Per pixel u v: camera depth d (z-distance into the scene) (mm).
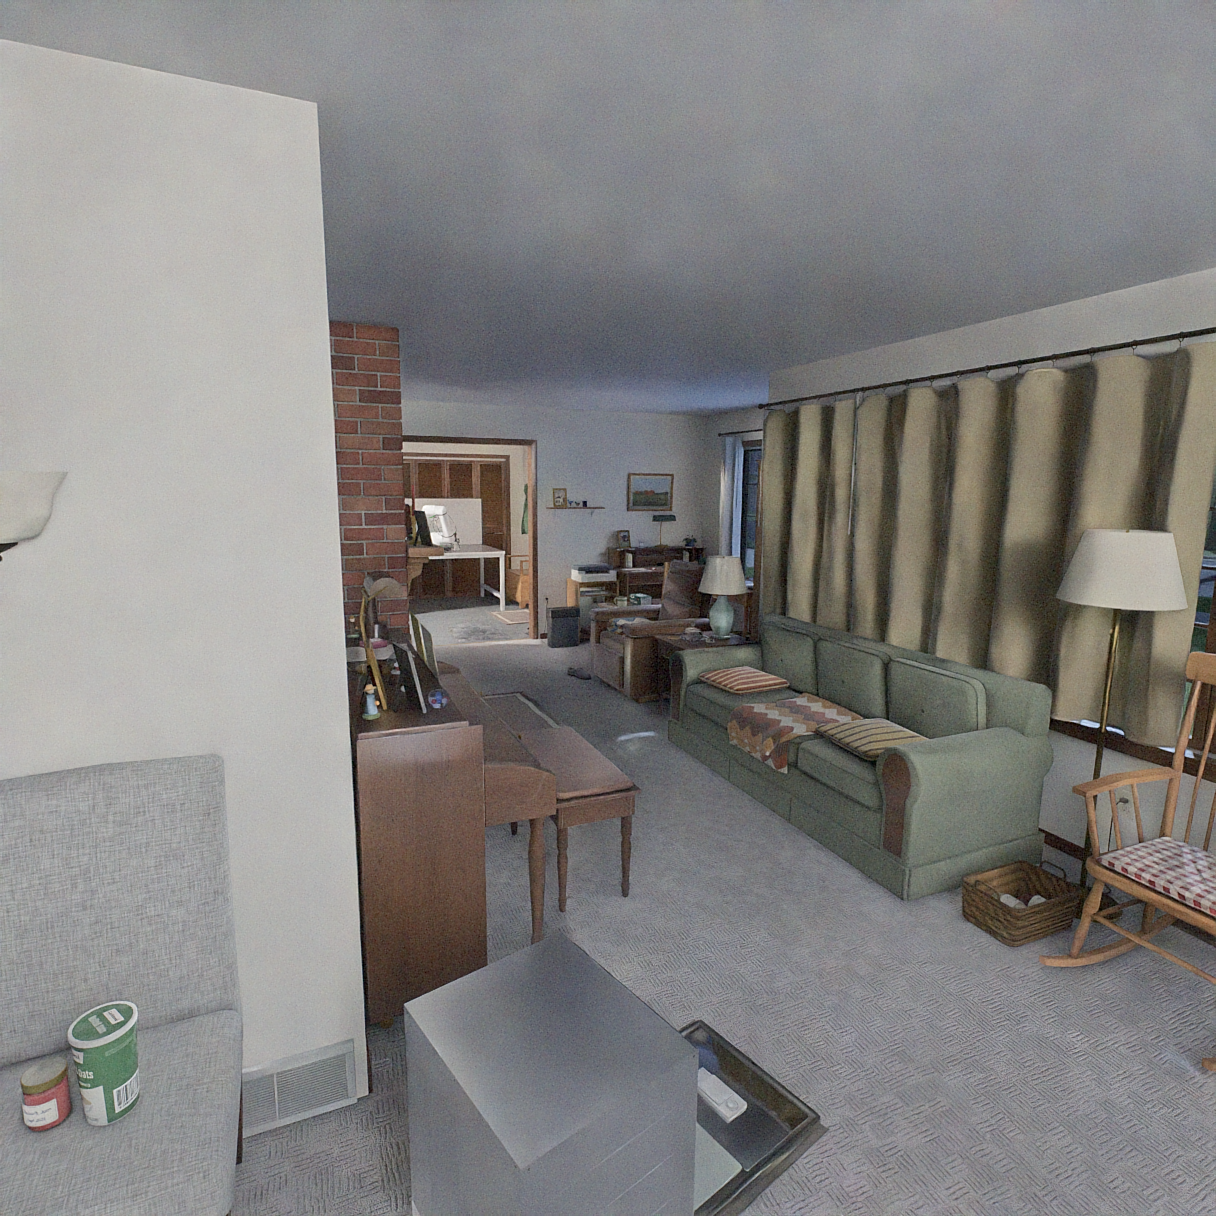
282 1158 1737
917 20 1242
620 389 5942
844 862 3136
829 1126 1836
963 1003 2280
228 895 1586
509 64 1381
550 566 7621
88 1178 1190
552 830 3406
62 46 1336
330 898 1799
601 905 2798
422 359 4608
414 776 2053
